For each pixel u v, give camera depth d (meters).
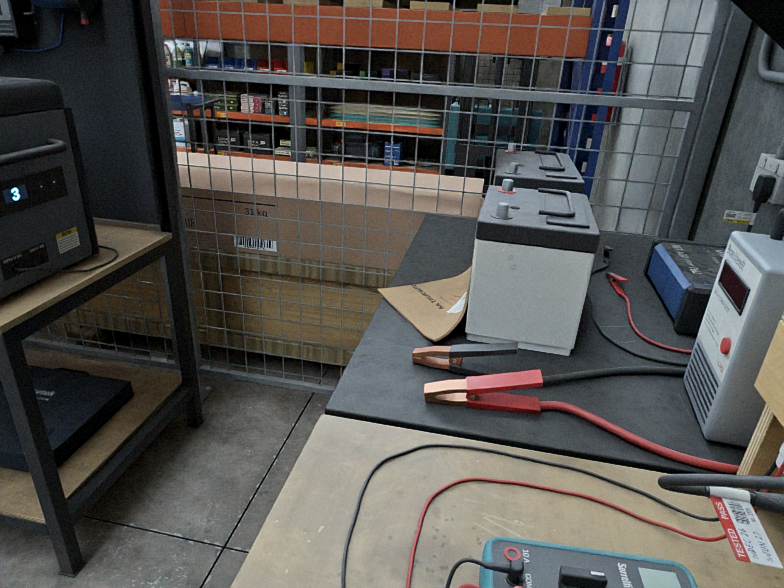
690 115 1.406
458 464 0.615
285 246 2.083
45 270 1.306
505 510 0.558
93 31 1.417
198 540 1.563
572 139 1.694
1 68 1.515
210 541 1.562
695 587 0.441
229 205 2.058
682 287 0.926
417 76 5.254
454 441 0.651
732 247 0.672
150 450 1.887
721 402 0.639
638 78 2.377
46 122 1.254
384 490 0.575
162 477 1.776
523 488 0.587
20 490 1.451
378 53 5.793
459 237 1.335
